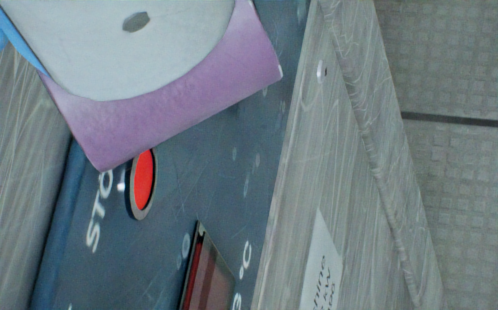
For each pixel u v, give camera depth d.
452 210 1.104
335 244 0.534
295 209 0.465
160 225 0.314
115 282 0.290
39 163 0.258
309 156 0.478
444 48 1.161
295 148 0.457
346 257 0.557
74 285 0.269
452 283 1.081
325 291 0.521
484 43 1.156
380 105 0.586
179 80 0.118
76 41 0.106
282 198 0.447
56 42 0.106
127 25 0.105
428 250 0.765
